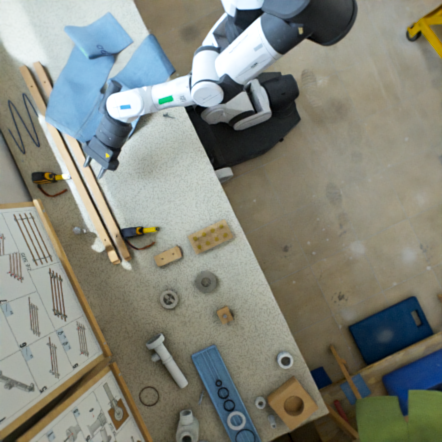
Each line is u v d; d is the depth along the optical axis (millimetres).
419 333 1819
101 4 1093
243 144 1699
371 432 1064
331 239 1863
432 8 1894
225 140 1699
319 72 1882
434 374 1426
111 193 1080
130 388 1068
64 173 1081
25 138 1082
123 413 769
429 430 1034
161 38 1881
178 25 1883
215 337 1073
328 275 1859
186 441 1007
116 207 1079
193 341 1072
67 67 1082
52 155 1082
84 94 1069
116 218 1079
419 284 1861
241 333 1073
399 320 1820
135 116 893
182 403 1068
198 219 1080
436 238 1866
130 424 773
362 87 1882
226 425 1063
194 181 1083
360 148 1875
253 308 1075
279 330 1074
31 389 611
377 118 1879
